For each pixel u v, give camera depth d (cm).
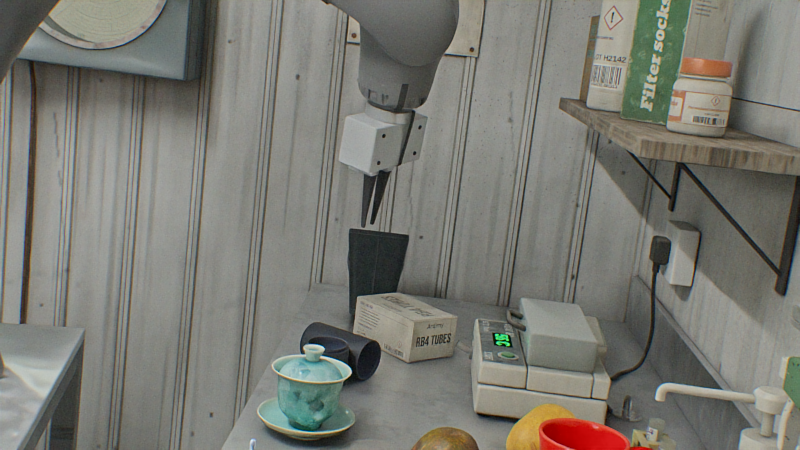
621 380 155.8
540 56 185.0
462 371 150.7
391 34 126.3
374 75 133.9
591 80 149.1
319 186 191.5
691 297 152.4
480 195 190.3
